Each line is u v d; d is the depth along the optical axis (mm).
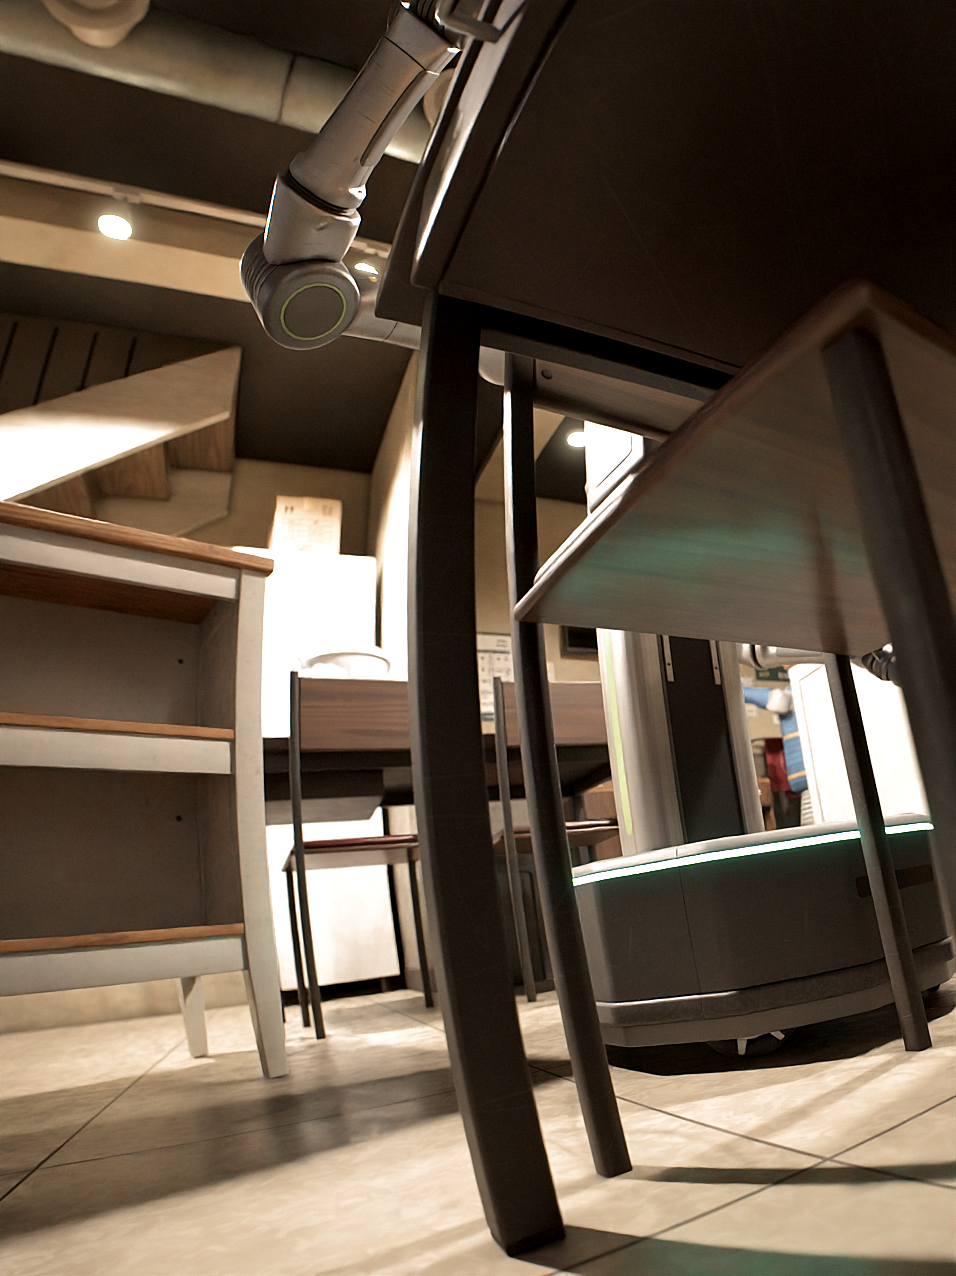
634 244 392
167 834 1059
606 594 530
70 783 920
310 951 1399
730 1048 820
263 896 989
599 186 343
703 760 1163
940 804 273
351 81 1431
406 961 2696
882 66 301
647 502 417
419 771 402
